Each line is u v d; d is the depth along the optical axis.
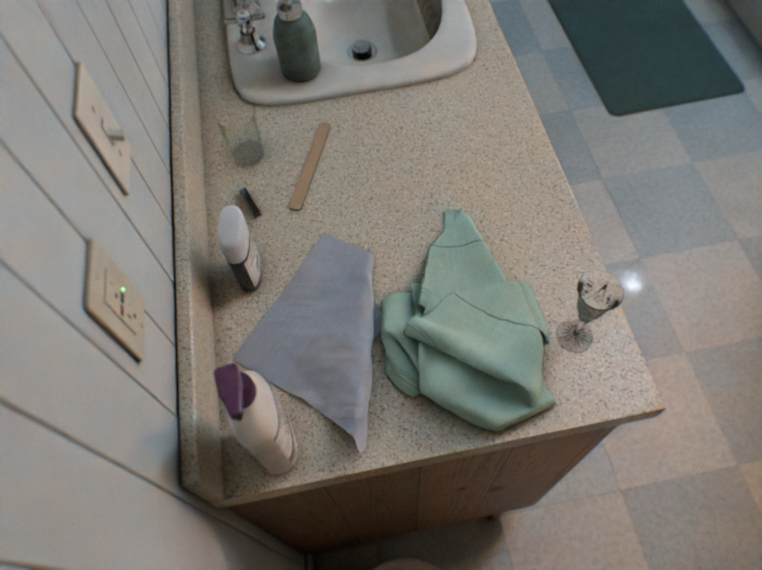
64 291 0.456
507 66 1.046
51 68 0.507
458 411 0.730
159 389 0.624
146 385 0.589
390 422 0.751
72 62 0.555
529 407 0.727
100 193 0.565
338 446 0.739
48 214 0.453
